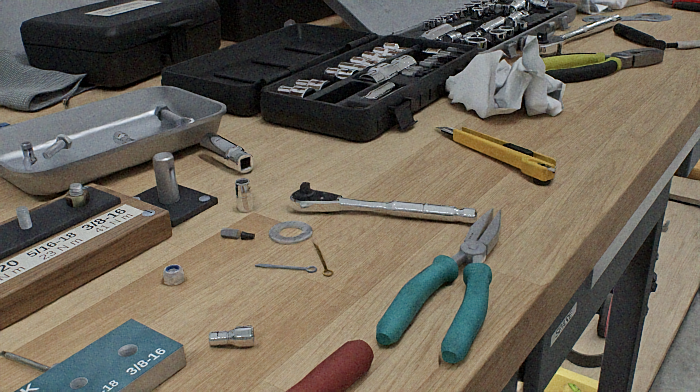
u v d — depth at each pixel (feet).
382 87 2.396
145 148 2.032
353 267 1.574
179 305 1.462
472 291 1.392
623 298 3.521
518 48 3.110
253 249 1.655
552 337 2.016
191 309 1.448
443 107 2.492
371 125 2.193
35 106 2.574
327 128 2.244
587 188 1.892
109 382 1.187
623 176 1.952
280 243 1.674
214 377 1.261
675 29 3.384
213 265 1.597
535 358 1.989
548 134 2.241
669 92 2.570
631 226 2.134
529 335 1.479
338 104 2.262
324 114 2.234
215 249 1.660
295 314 1.423
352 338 1.349
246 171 2.029
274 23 3.481
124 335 1.301
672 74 2.759
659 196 2.874
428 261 1.587
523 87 2.338
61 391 1.171
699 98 2.517
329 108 2.214
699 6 3.673
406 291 1.396
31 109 2.555
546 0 3.577
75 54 2.724
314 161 2.102
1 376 1.279
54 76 2.786
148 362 1.231
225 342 1.321
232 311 1.438
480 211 1.793
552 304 1.567
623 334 3.598
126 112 2.373
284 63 2.818
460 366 1.269
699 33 3.305
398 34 3.154
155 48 2.852
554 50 3.053
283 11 3.511
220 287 1.517
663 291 5.313
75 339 1.370
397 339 1.318
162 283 1.537
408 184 1.944
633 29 3.206
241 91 2.409
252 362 1.295
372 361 1.288
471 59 2.718
